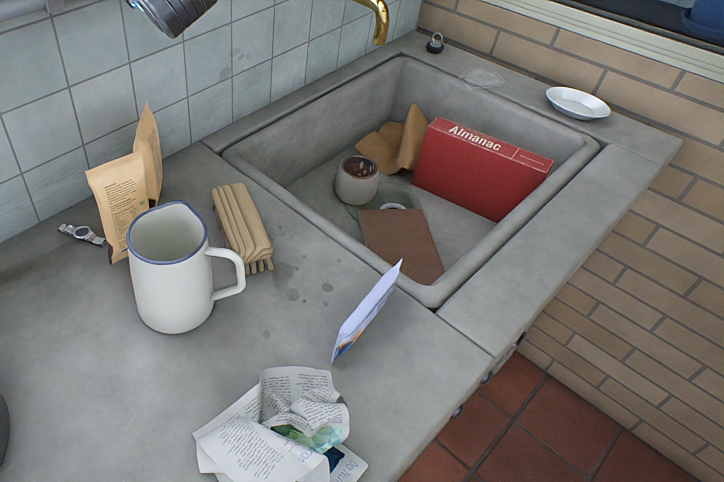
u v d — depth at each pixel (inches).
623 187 34.69
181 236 27.59
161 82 33.34
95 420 23.85
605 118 40.26
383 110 49.24
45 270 30.05
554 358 57.89
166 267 23.53
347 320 25.02
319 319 27.58
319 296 28.62
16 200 30.71
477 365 25.64
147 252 27.63
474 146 39.44
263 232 29.48
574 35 41.78
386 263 30.26
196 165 36.60
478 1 46.28
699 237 41.64
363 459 22.55
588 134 39.13
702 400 47.49
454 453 53.42
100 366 25.75
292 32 39.23
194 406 24.28
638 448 53.64
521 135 41.84
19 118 28.11
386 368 25.56
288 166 43.22
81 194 33.78
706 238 41.30
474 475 52.03
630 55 39.54
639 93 40.23
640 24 38.60
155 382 25.13
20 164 29.63
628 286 47.84
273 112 41.12
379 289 26.28
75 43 27.99
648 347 49.06
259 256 28.73
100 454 22.78
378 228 40.27
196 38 33.36
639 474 51.87
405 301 28.35
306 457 20.31
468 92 43.63
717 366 45.13
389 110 50.06
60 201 32.93
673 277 44.52
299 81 43.00
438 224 41.74
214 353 26.21
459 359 25.88
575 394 57.91
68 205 33.54
